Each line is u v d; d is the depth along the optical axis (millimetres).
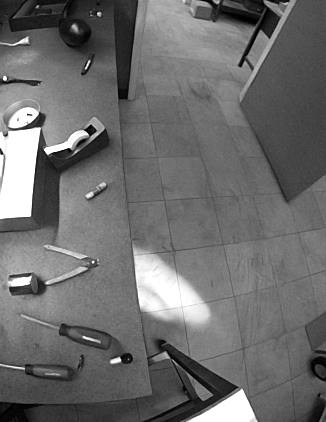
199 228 1471
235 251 1447
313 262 1505
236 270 1398
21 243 460
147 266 1329
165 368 1114
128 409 991
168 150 1672
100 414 956
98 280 459
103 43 786
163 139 1706
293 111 1419
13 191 423
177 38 2400
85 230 495
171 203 1509
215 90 2060
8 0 872
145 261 1338
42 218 489
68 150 538
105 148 585
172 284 1309
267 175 1740
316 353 1234
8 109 564
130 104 1805
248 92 1848
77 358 391
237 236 1490
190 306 1273
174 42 2344
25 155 458
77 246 479
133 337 425
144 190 1516
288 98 1431
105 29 839
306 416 1040
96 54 749
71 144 516
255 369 1162
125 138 1658
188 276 1341
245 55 2197
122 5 1088
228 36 2677
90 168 556
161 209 1482
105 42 791
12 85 636
